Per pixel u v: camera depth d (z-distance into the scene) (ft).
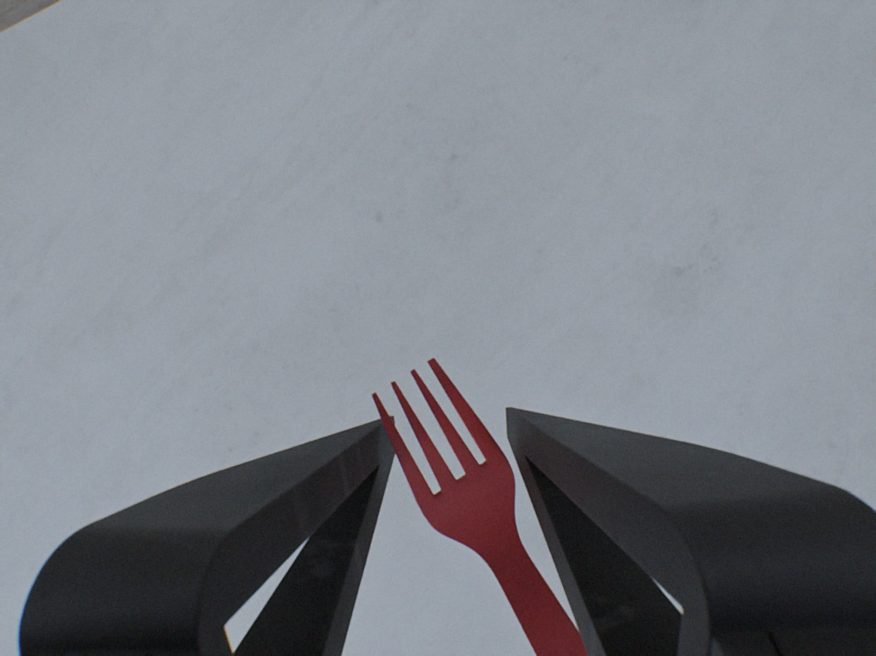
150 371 0.818
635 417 0.782
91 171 0.826
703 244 0.780
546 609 0.311
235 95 0.816
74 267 0.825
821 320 0.771
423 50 0.803
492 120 0.797
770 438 0.773
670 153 0.784
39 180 0.829
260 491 0.179
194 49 0.820
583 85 0.791
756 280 0.776
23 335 0.828
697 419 0.778
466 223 0.797
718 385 0.777
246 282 0.812
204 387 0.814
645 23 0.787
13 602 0.825
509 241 0.794
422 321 0.799
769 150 0.777
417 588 0.795
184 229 0.818
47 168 0.829
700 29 0.783
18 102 0.832
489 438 0.347
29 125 0.831
